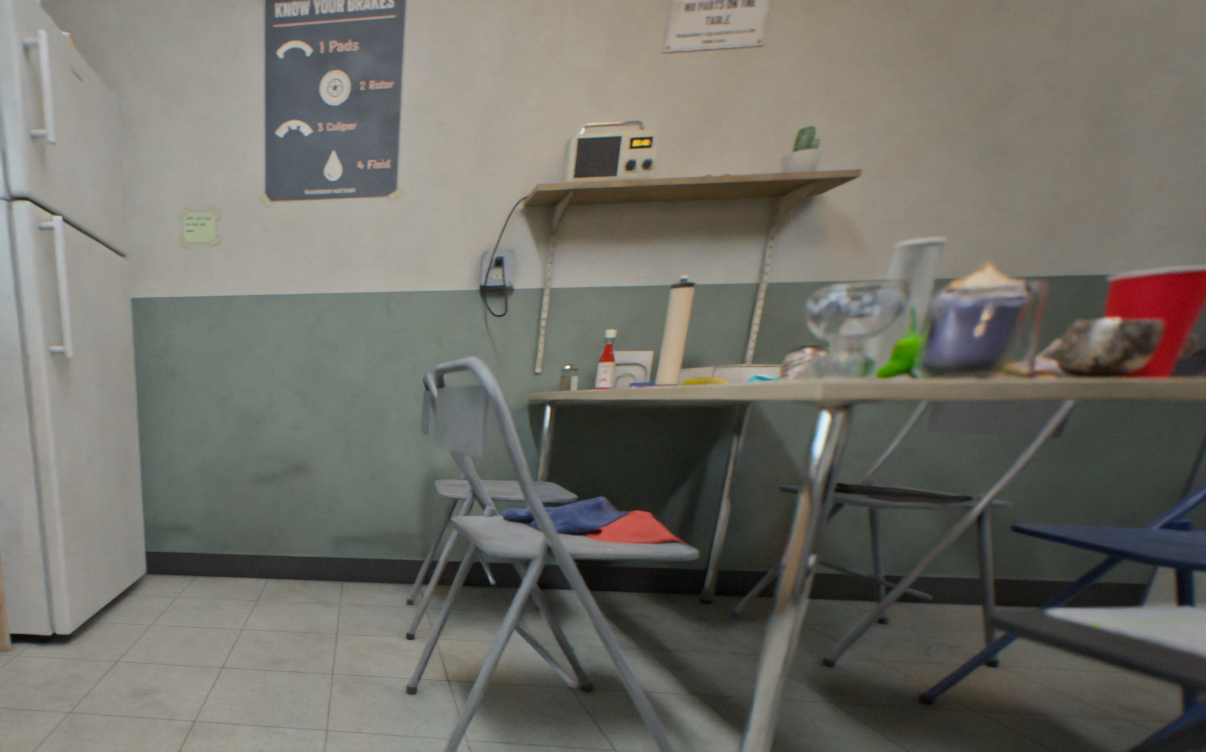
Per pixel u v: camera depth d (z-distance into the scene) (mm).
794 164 1891
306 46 2089
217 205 2260
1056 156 1902
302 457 2460
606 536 1205
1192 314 791
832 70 1921
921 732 1402
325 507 2501
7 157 1540
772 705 981
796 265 2067
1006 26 1839
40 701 1550
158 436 2517
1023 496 2156
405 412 2362
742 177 1868
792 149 1986
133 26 2145
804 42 1912
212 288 2338
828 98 1940
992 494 1605
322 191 2198
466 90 2063
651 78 1987
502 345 2254
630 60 1982
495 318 2233
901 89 1910
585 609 1129
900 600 2296
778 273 2080
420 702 1543
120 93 2206
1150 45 1807
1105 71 1836
